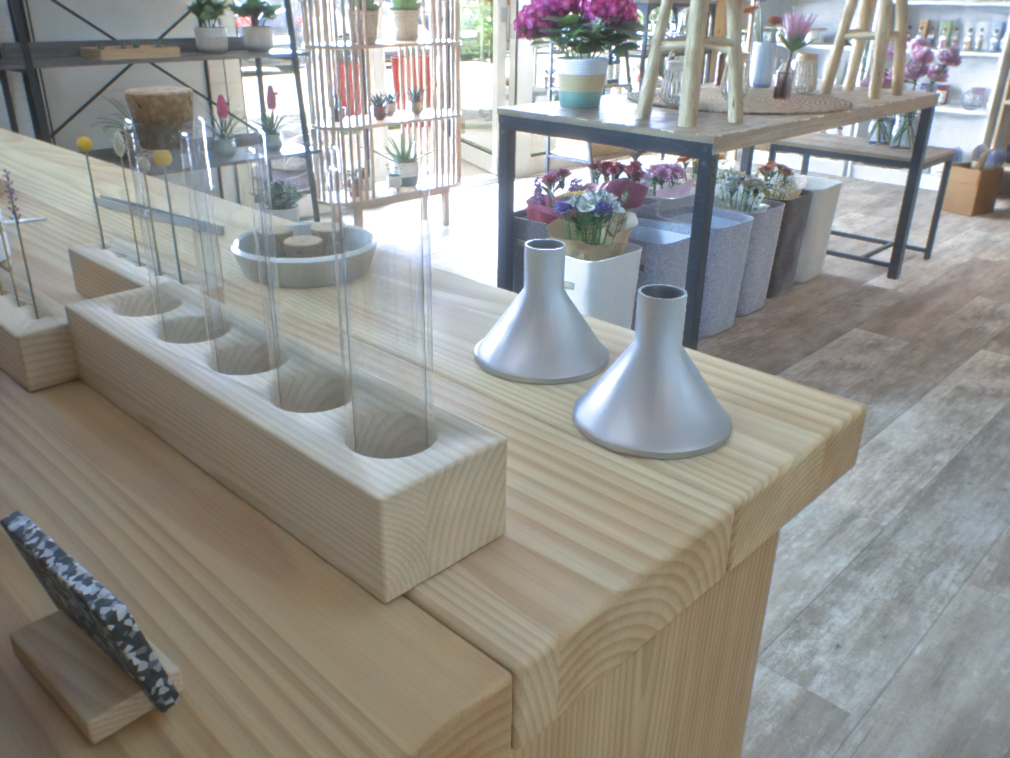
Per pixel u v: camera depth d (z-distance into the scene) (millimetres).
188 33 3757
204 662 247
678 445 359
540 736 309
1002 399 2553
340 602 272
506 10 5140
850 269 3755
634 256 2540
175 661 247
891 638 1595
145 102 325
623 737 363
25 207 751
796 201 3236
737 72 2425
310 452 279
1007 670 1522
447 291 555
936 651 1564
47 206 755
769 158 3912
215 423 321
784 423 389
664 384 363
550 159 5712
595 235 2633
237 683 239
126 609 206
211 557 292
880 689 1477
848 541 1877
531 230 2879
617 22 2726
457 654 251
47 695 235
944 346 2937
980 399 2552
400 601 272
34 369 406
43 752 217
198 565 288
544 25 2681
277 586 279
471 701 235
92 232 677
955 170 4703
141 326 380
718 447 368
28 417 386
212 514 316
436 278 580
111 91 3597
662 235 2883
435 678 242
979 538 1894
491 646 254
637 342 370
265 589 277
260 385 325
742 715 473
